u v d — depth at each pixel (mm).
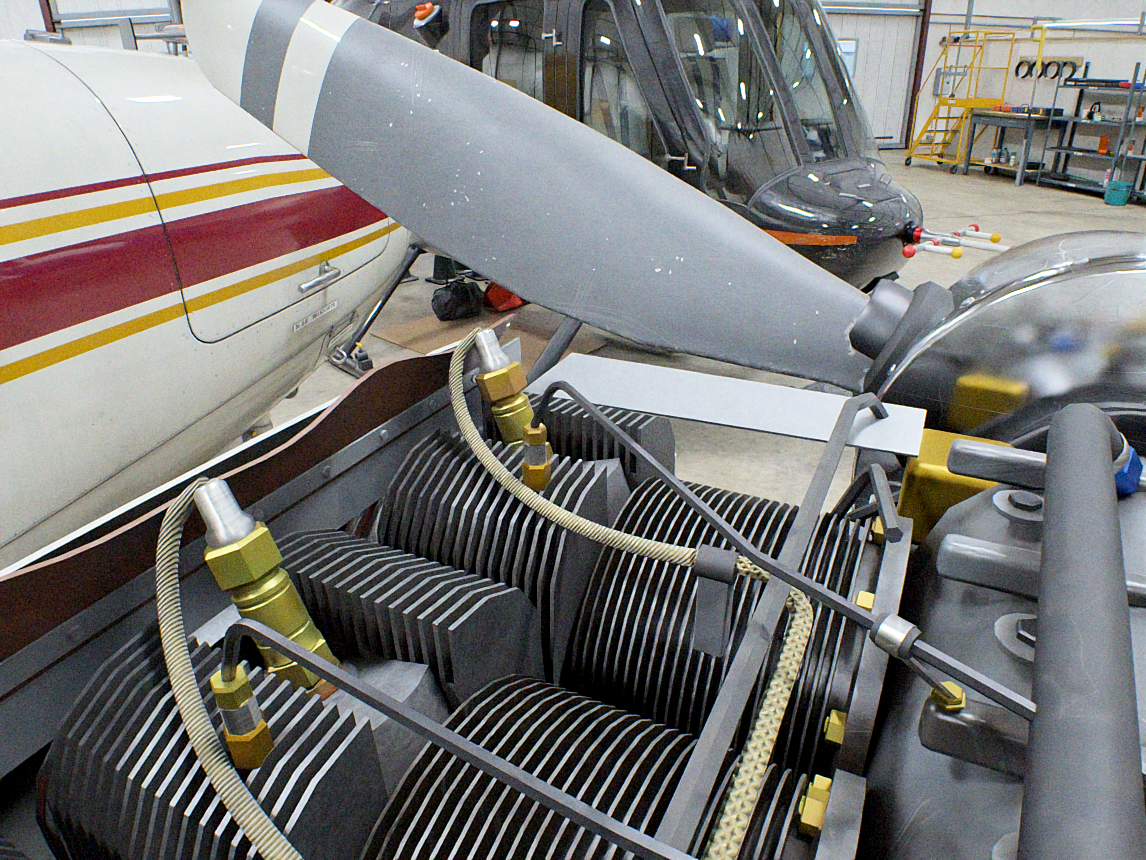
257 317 1373
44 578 219
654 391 471
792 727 302
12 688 224
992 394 491
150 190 1128
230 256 1282
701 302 603
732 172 2669
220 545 244
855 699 289
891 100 13772
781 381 3809
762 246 600
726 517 360
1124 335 439
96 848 227
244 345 1358
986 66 10845
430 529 358
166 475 1306
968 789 206
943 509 407
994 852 161
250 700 201
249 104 767
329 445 339
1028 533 296
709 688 318
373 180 717
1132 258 440
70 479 1073
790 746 310
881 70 13461
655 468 248
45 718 237
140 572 261
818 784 267
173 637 231
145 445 1200
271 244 1375
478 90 669
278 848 183
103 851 222
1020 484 325
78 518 1123
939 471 402
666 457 439
